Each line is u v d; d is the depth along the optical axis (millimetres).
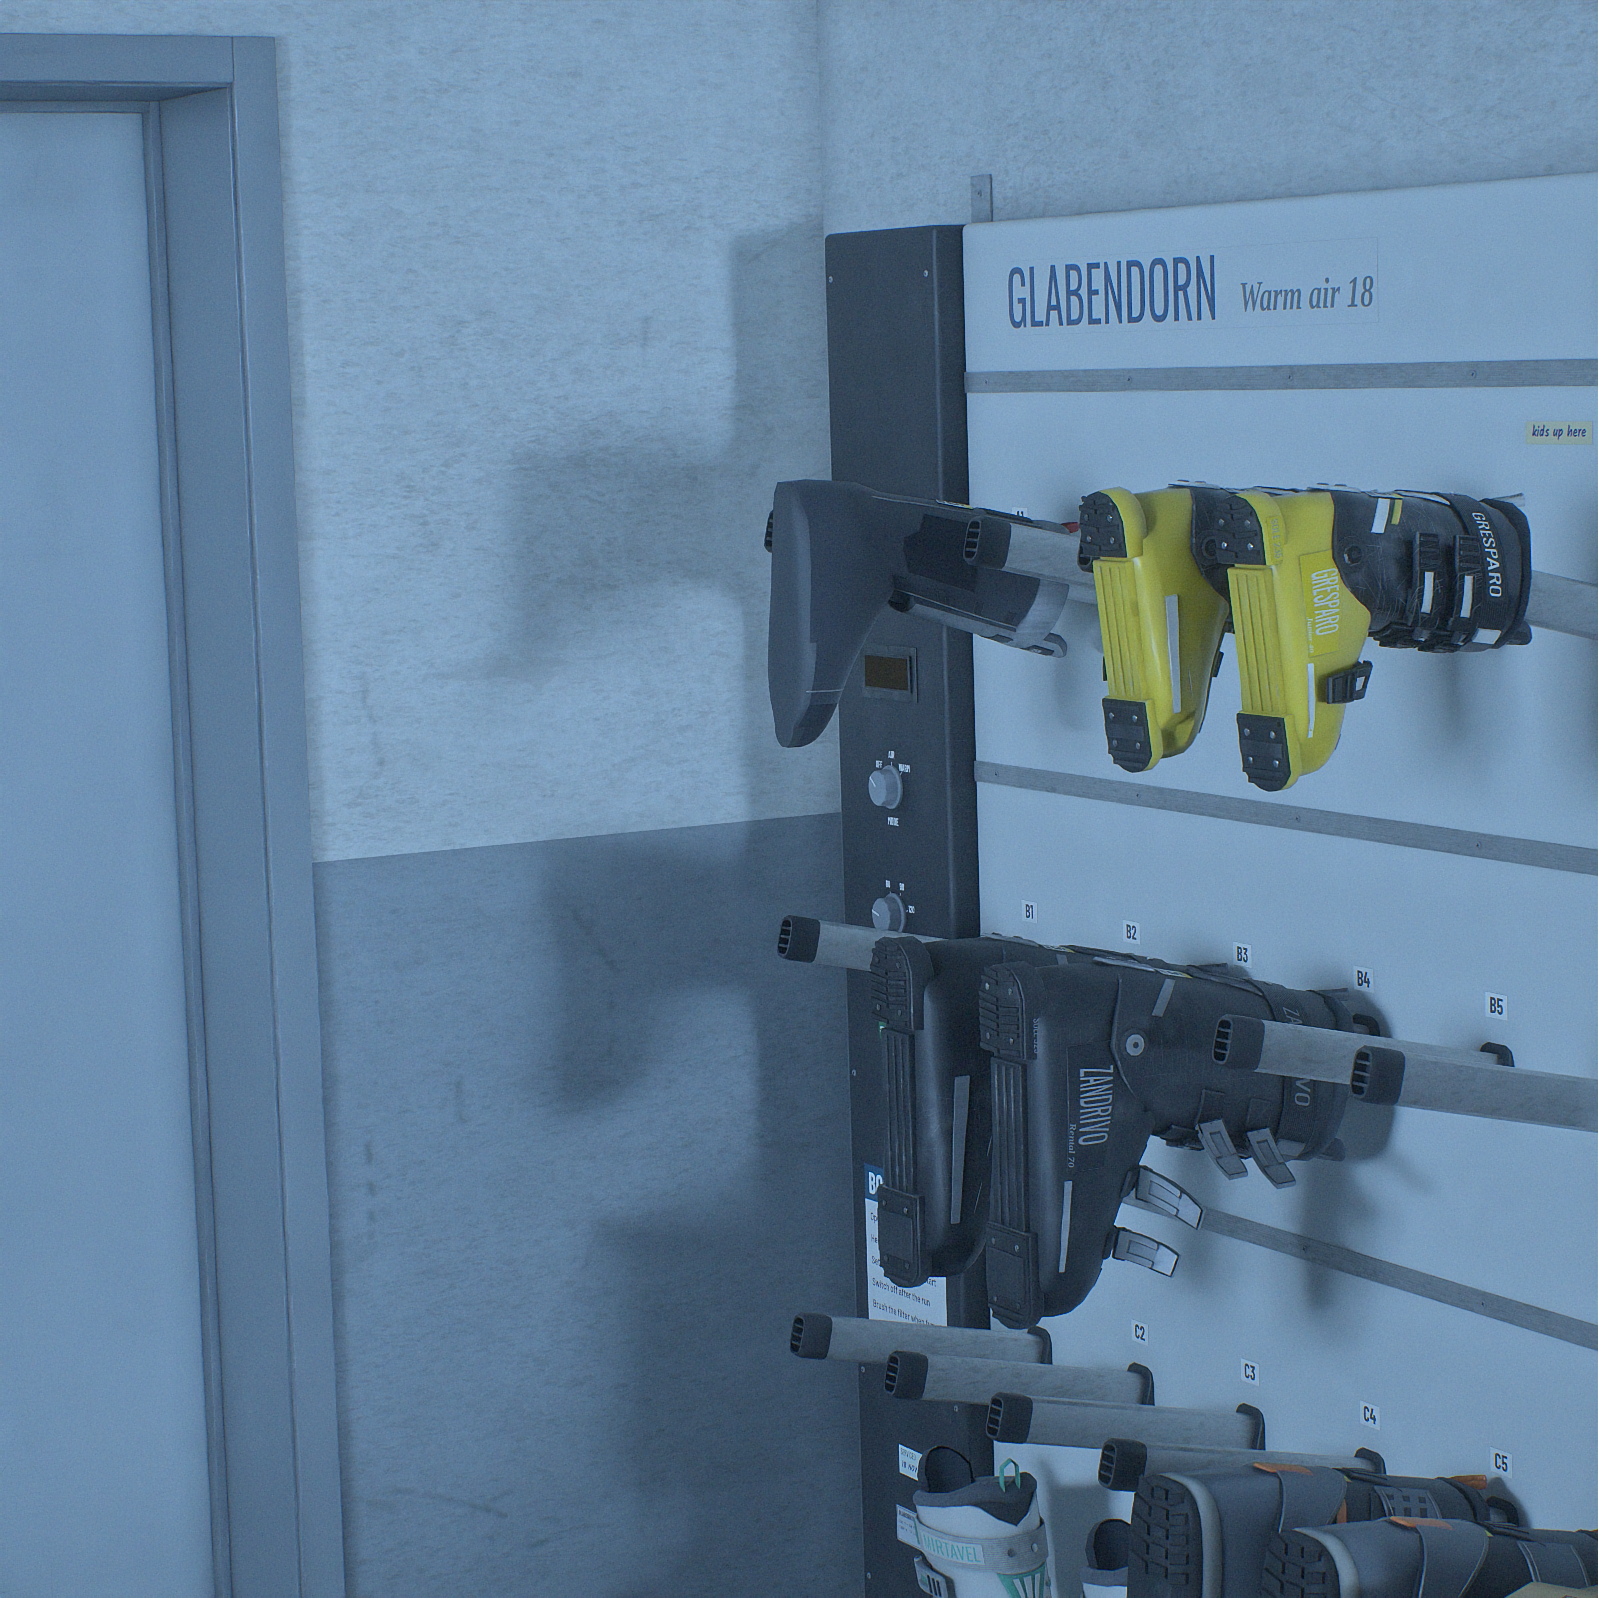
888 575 3708
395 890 4443
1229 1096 3454
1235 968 3766
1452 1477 3456
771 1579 4764
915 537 3712
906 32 4439
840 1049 4748
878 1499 4411
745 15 4566
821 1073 4738
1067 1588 4129
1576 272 3252
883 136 4502
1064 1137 3380
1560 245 3267
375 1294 4474
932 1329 4057
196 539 4462
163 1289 4606
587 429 4512
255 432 4300
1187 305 3744
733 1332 4708
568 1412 4608
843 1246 4774
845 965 3968
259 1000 4407
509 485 4470
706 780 4627
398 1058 4463
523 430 4473
